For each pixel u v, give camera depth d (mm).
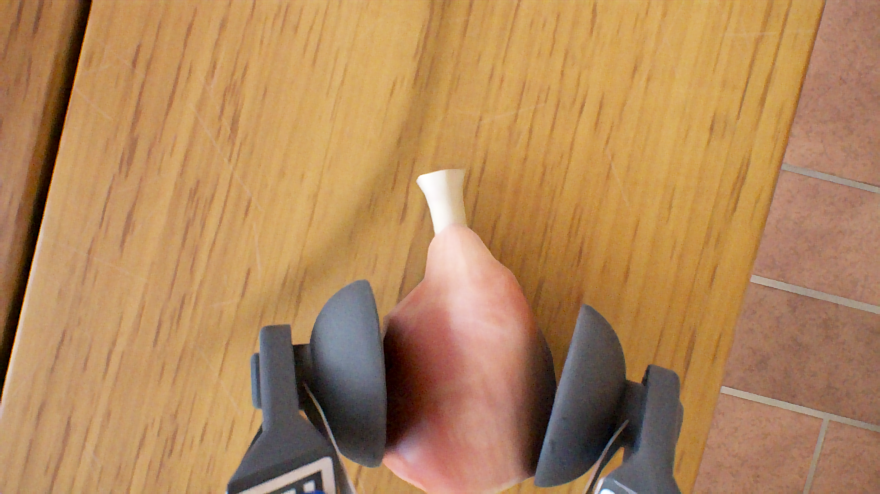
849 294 919
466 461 156
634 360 183
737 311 182
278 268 185
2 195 186
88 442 188
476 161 183
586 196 182
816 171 917
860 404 923
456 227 168
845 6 907
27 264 193
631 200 182
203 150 185
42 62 185
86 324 187
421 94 182
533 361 152
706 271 182
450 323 154
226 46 184
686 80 180
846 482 927
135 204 186
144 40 184
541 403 154
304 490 129
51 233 187
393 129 183
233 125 184
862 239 916
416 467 158
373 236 184
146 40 184
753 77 180
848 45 908
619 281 182
